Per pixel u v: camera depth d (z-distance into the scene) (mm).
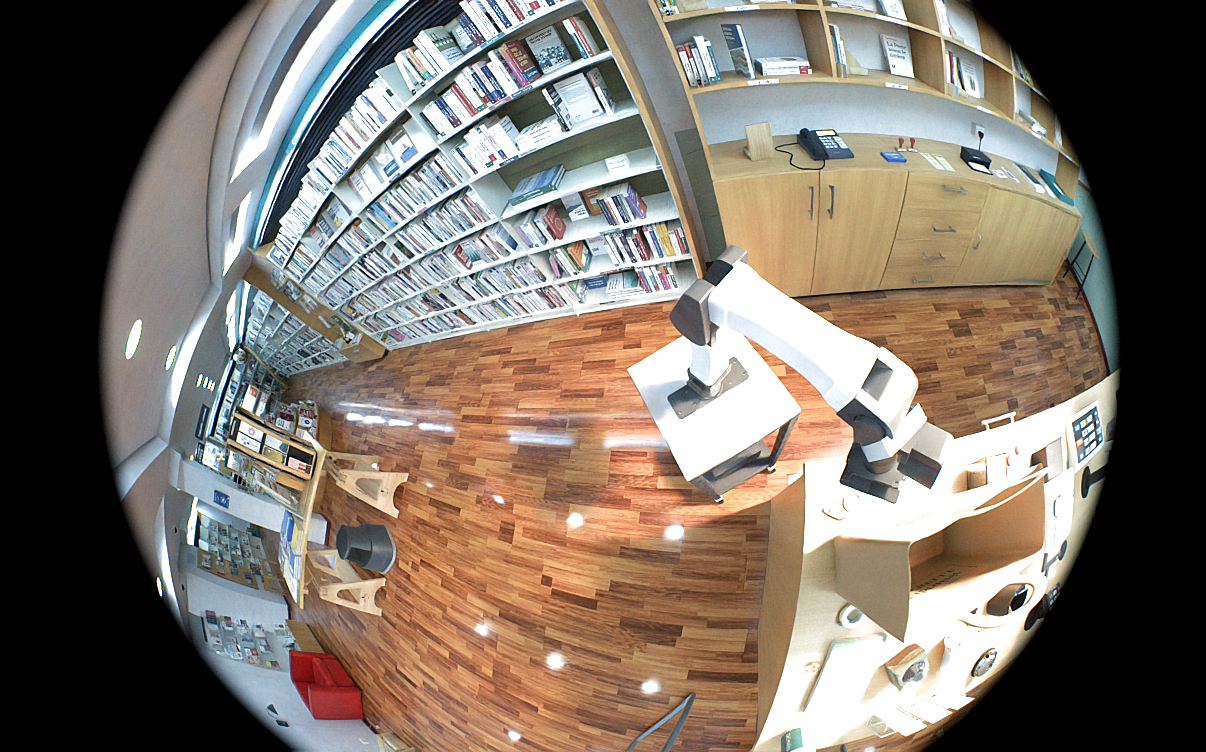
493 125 1082
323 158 1073
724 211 1206
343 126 928
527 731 859
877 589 218
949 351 1082
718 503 1340
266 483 1117
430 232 1679
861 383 228
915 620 141
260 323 3384
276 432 1302
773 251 1343
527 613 1354
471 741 802
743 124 1122
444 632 1405
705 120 1149
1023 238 538
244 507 1418
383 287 2248
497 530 1696
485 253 1829
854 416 245
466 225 1625
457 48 790
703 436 694
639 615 1180
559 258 1817
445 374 2637
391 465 2387
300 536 1222
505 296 2242
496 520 1735
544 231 1644
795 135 1079
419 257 1865
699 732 672
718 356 500
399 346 3267
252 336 4193
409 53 681
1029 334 707
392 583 1745
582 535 1506
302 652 1022
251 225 1301
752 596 1044
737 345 768
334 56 513
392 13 443
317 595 1977
